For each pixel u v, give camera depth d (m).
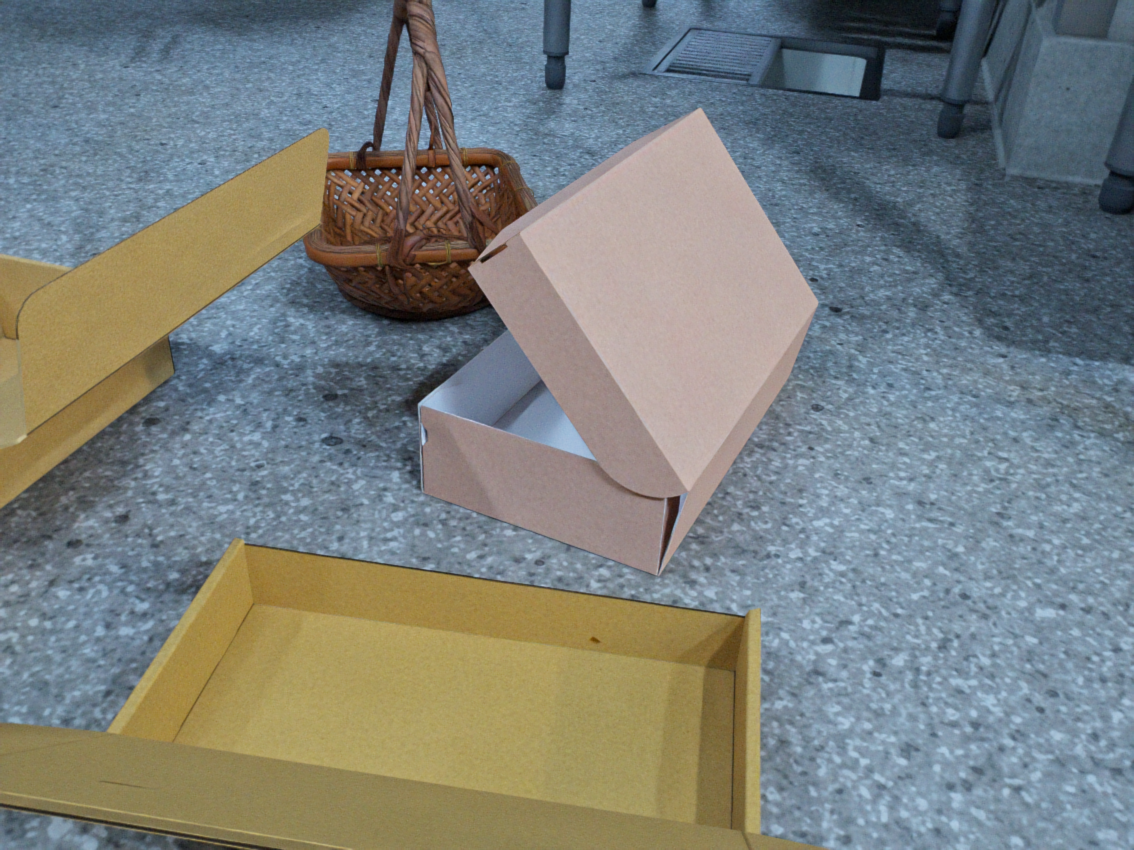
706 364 0.545
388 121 1.135
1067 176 1.065
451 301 0.725
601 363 0.481
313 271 0.813
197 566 0.522
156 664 0.414
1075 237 0.937
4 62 1.266
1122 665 0.491
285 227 0.541
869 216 0.959
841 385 0.699
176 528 0.546
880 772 0.434
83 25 1.435
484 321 0.755
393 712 0.447
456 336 0.734
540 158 1.055
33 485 0.572
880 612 0.515
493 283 0.486
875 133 1.173
